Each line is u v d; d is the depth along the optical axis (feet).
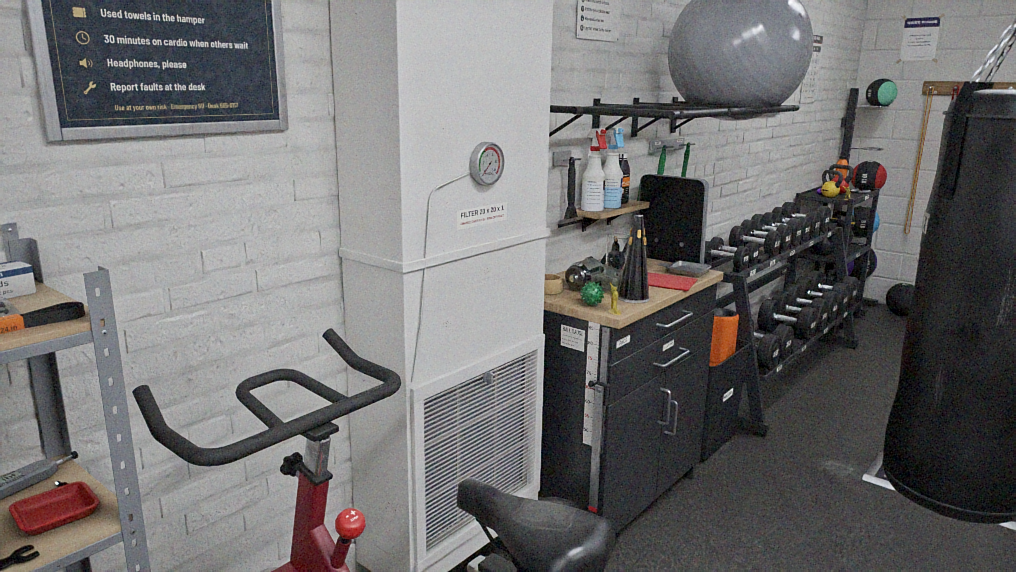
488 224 6.416
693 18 8.554
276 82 5.384
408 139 5.499
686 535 8.596
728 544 8.442
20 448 4.525
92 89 4.433
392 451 6.286
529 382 7.297
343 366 6.452
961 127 5.449
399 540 6.487
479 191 6.241
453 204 6.018
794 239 12.485
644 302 7.672
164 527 5.393
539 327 7.338
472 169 6.063
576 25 8.177
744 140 12.557
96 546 3.889
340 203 6.056
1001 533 8.735
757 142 13.078
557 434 7.936
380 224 5.778
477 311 6.523
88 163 4.542
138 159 4.772
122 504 3.949
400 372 5.993
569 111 7.670
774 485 9.695
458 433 6.721
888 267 17.503
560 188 8.568
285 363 5.977
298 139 5.673
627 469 8.025
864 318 16.671
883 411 11.943
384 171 5.619
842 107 16.647
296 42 5.500
